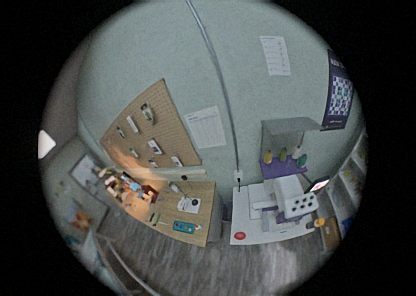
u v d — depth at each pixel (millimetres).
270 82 313
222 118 517
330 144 347
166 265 747
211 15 129
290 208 258
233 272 541
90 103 523
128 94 473
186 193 944
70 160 1008
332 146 344
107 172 1415
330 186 447
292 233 351
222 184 993
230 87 390
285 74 252
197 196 877
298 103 319
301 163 359
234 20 134
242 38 199
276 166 482
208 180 984
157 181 1240
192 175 905
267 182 615
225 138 604
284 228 350
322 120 293
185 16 136
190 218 708
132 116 569
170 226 677
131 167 1183
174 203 880
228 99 421
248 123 500
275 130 314
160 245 1070
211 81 388
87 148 1611
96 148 1282
